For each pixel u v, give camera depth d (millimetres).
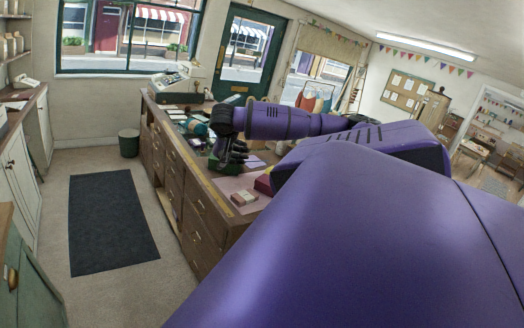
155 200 2074
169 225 1854
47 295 743
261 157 1402
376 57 4454
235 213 911
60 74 1998
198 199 1106
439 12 1502
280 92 3868
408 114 4127
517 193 5135
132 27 2245
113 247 1482
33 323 509
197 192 1105
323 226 75
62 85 2016
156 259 1520
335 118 768
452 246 76
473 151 4781
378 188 108
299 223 77
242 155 1063
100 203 1815
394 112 4345
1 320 339
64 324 789
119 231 1628
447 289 56
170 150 1410
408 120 321
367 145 264
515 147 6440
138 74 2577
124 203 1912
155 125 1704
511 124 6477
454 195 120
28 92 1506
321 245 67
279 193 107
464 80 3238
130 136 2649
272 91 3784
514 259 72
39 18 1523
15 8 1130
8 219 554
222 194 1000
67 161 2163
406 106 4125
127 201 1944
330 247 67
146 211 1916
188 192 1215
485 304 50
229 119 738
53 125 2149
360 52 4480
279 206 91
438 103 1928
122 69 2448
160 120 1548
